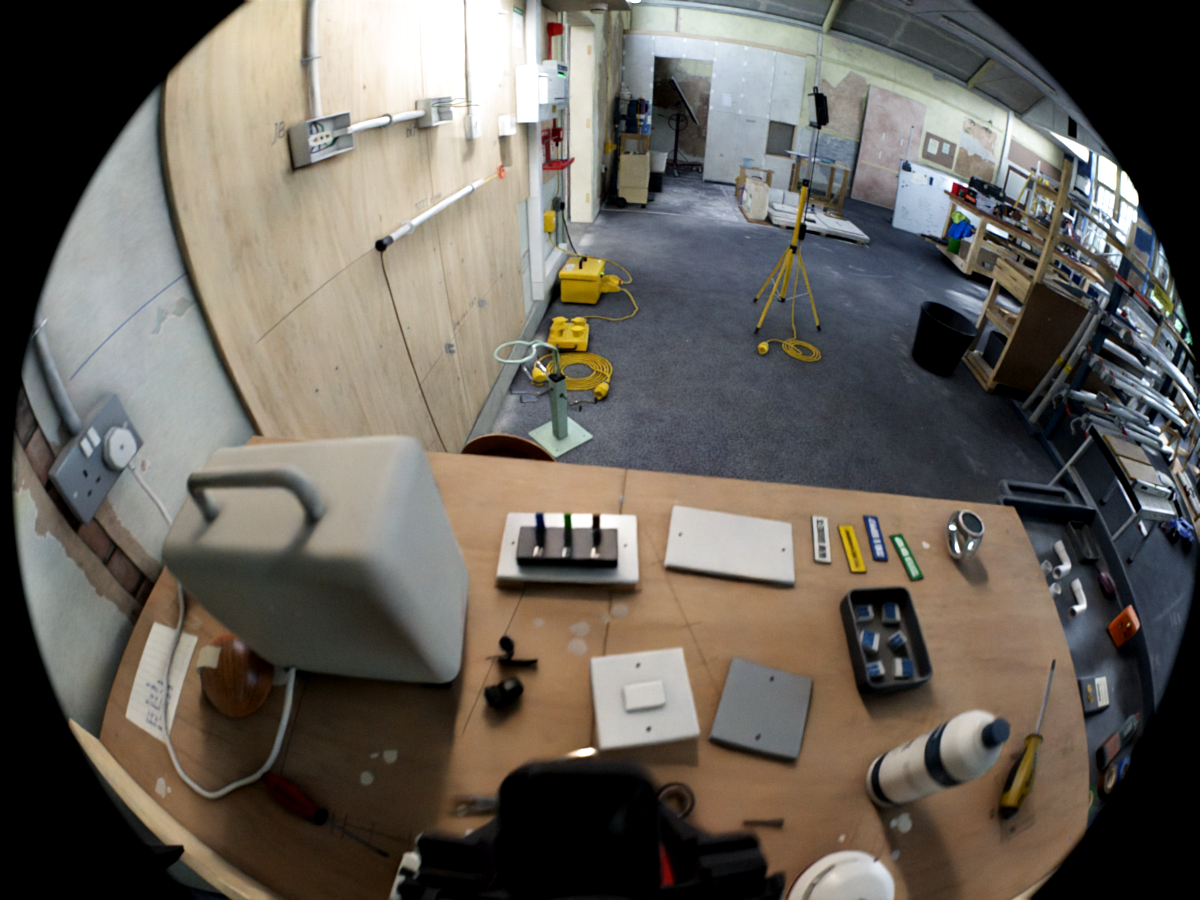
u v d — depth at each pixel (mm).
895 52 4662
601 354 2471
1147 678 381
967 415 2264
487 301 1773
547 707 390
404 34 721
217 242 479
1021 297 1981
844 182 4836
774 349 2592
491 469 597
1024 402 2282
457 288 1463
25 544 185
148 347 408
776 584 485
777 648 432
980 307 3690
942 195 5195
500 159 1601
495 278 1822
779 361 2499
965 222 4331
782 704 383
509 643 398
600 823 108
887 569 496
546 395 2203
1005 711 350
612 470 601
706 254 3716
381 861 271
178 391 484
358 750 342
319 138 604
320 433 857
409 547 288
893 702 381
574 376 2318
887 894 215
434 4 764
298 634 301
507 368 2179
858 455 1972
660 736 352
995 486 1855
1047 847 205
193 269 447
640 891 97
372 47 640
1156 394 1490
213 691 319
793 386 2330
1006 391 2524
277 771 309
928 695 381
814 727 372
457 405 1616
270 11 308
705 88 6118
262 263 596
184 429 507
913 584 479
